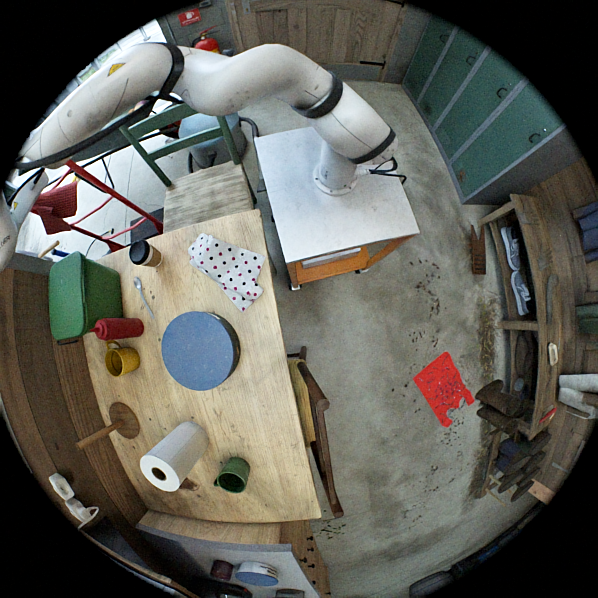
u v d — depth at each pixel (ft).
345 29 2.807
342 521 4.343
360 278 4.590
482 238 4.424
